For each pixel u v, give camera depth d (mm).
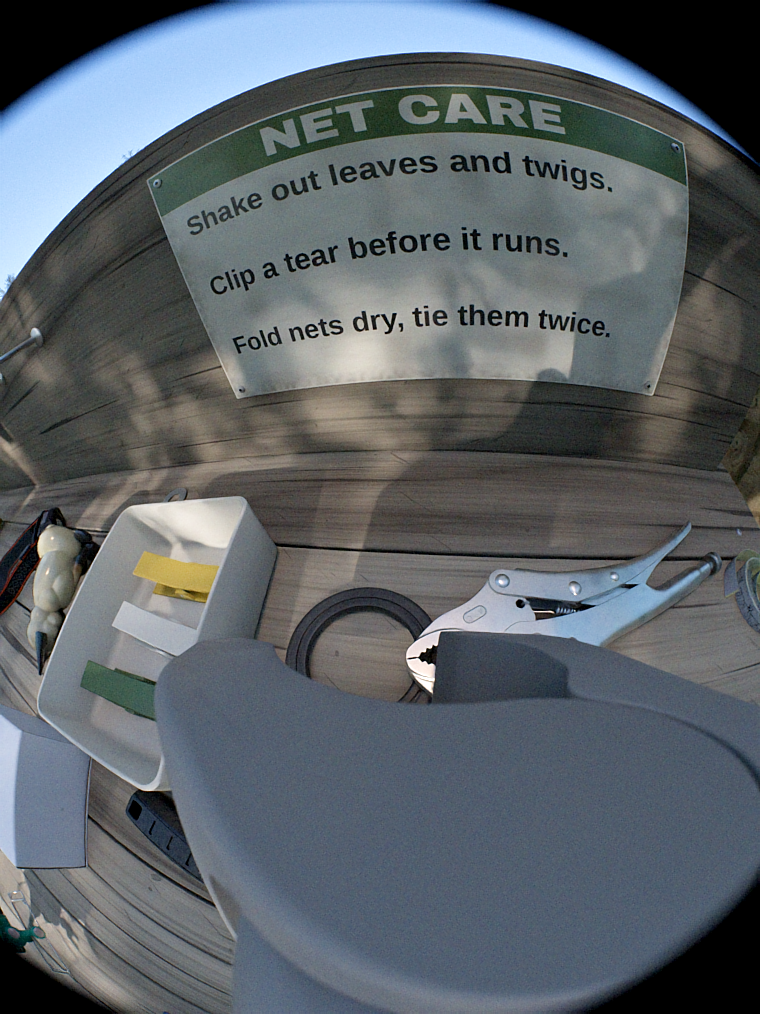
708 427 151
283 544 231
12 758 81
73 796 106
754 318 63
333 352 201
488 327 163
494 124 58
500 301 148
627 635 134
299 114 68
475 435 237
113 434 310
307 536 227
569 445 219
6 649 210
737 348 90
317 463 278
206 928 64
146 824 90
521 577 154
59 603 197
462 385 205
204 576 197
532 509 203
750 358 87
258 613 187
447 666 100
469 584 180
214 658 57
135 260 147
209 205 117
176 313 186
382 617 179
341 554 212
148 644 185
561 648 58
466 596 176
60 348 209
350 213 122
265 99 58
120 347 212
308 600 195
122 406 272
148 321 192
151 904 70
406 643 166
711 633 110
